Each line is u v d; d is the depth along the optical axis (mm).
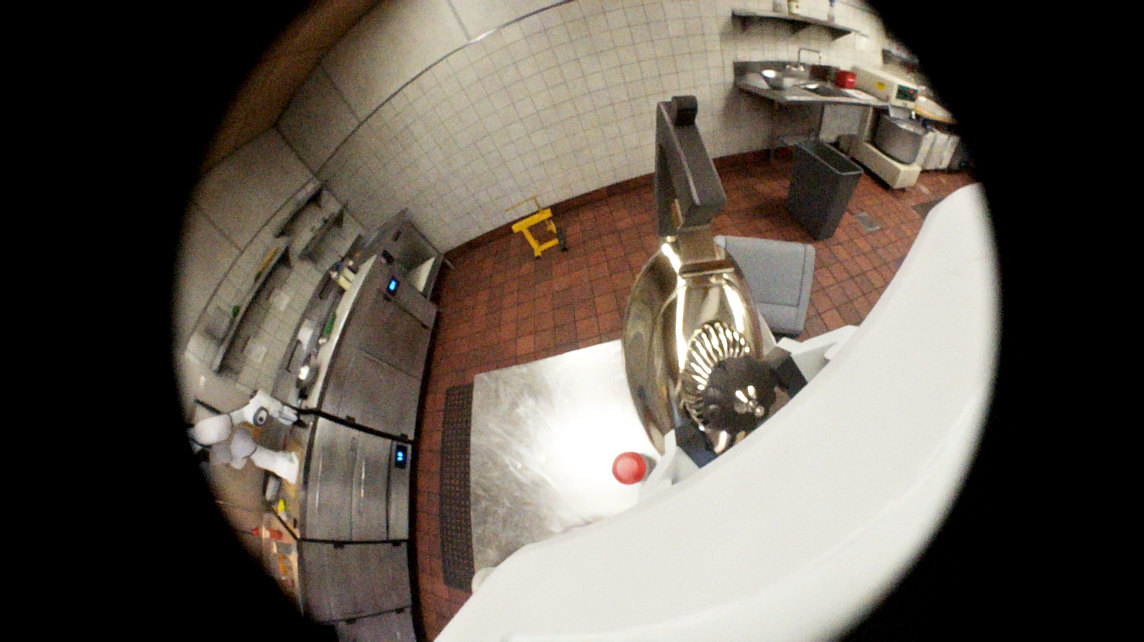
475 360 1873
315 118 1127
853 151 1612
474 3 904
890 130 996
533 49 1296
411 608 761
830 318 1161
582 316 1779
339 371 1102
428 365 2020
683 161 85
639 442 447
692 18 1095
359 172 1723
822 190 1185
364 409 1192
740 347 93
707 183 82
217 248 608
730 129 1906
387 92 1259
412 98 1379
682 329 108
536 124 1814
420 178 1982
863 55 851
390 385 1459
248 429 682
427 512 1274
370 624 436
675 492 51
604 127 1902
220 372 578
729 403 76
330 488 760
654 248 1915
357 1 475
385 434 1336
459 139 1786
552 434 507
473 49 1204
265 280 1057
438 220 2404
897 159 1132
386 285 1647
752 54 1267
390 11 732
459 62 1260
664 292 116
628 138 2000
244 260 861
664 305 114
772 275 659
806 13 774
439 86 1372
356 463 989
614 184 2379
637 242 2006
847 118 1088
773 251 638
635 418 475
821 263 1358
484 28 1087
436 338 2174
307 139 1230
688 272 102
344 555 623
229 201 661
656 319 118
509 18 1062
